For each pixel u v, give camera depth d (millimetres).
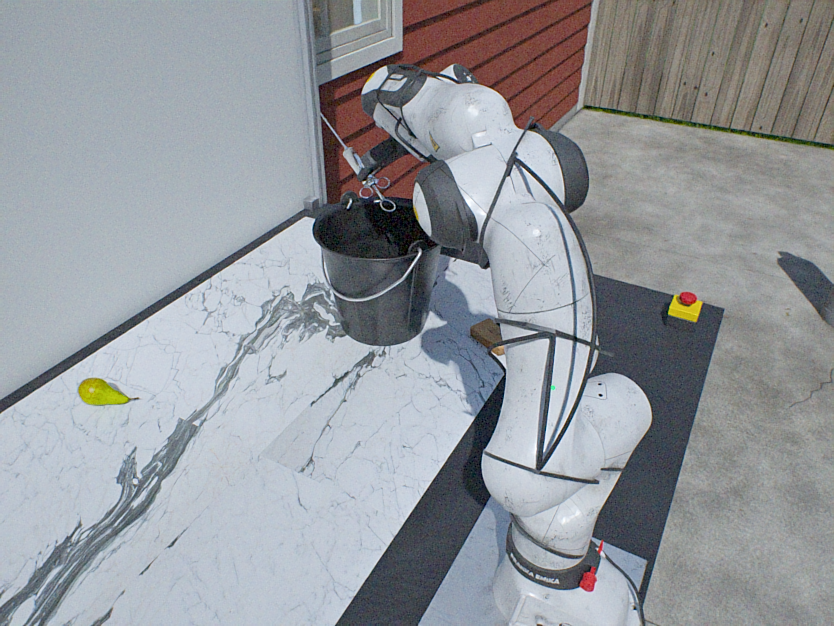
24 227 1302
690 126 5154
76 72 1306
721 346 2801
